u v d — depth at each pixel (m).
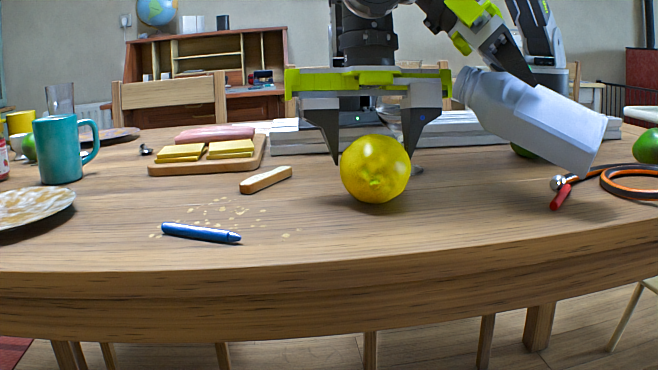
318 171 0.675
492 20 0.430
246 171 0.697
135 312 0.445
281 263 0.380
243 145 0.733
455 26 0.448
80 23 2.842
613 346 1.263
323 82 0.513
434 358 1.408
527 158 0.691
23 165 0.847
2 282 0.363
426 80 0.519
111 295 0.373
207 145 0.830
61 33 2.842
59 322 0.442
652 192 0.434
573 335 1.410
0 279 0.362
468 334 1.520
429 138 0.796
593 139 0.408
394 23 3.023
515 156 0.708
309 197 0.557
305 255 0.393
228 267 0.376
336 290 0.456
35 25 2.807
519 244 0.394
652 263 0.490
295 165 0.719
